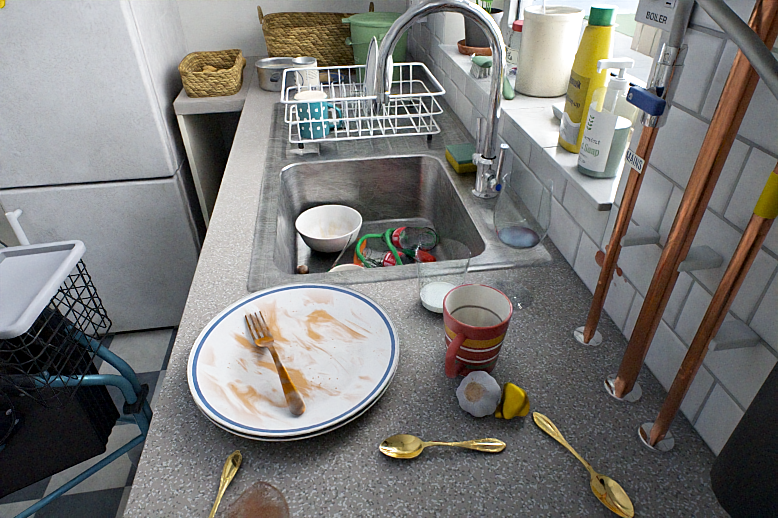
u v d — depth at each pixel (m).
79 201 1.630
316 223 1.213
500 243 0.876
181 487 0.515
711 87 0.492
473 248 0.948
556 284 0.783
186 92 1.589
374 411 0.589
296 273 1.096
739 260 0.409
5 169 1.538
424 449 0.547
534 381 0.623
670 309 0.583
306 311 0.713
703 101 0.507
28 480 1.197
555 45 1.001
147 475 0.526
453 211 1.073
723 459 0.348
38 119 1.470
